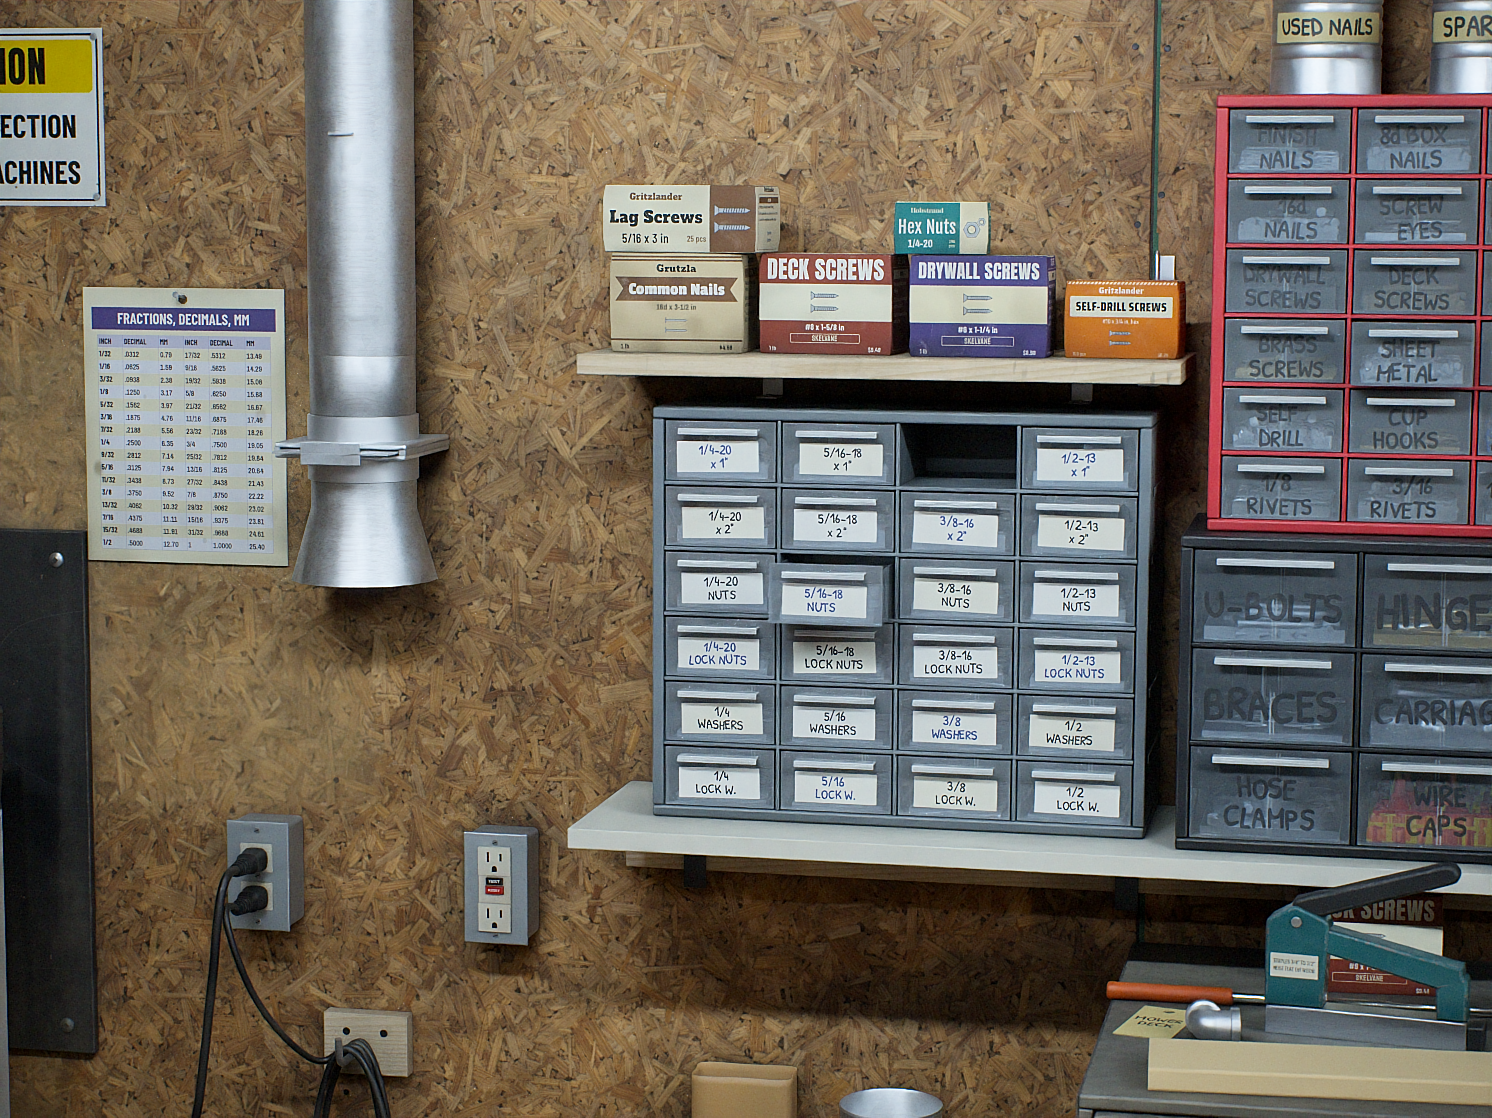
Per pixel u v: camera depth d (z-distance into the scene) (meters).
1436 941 2.668
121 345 3.056
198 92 3.013
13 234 3.072
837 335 2.751
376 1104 3.038
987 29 2.841
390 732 3.048
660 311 2.771
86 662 3.098
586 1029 3.041
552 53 2.932
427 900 3.061
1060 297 2.856
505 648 3.012
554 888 3.031
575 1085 3.050
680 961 3.012
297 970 3.099
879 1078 2.982
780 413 2.757
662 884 3.006
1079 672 2.728
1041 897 2.927
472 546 3.007
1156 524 2.767
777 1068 2.993
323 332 2.886
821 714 2.783
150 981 3.135
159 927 3.126
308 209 2.894
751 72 2.893
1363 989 2.683
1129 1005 2.643
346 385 2.882
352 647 3.046
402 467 2.909
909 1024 2.969
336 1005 3.095
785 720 2.820
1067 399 2.866
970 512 2.770
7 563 3.102
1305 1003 2.545
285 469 3.034
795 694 2.779
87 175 3.046
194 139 3.019
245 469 3.043
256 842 3.035
